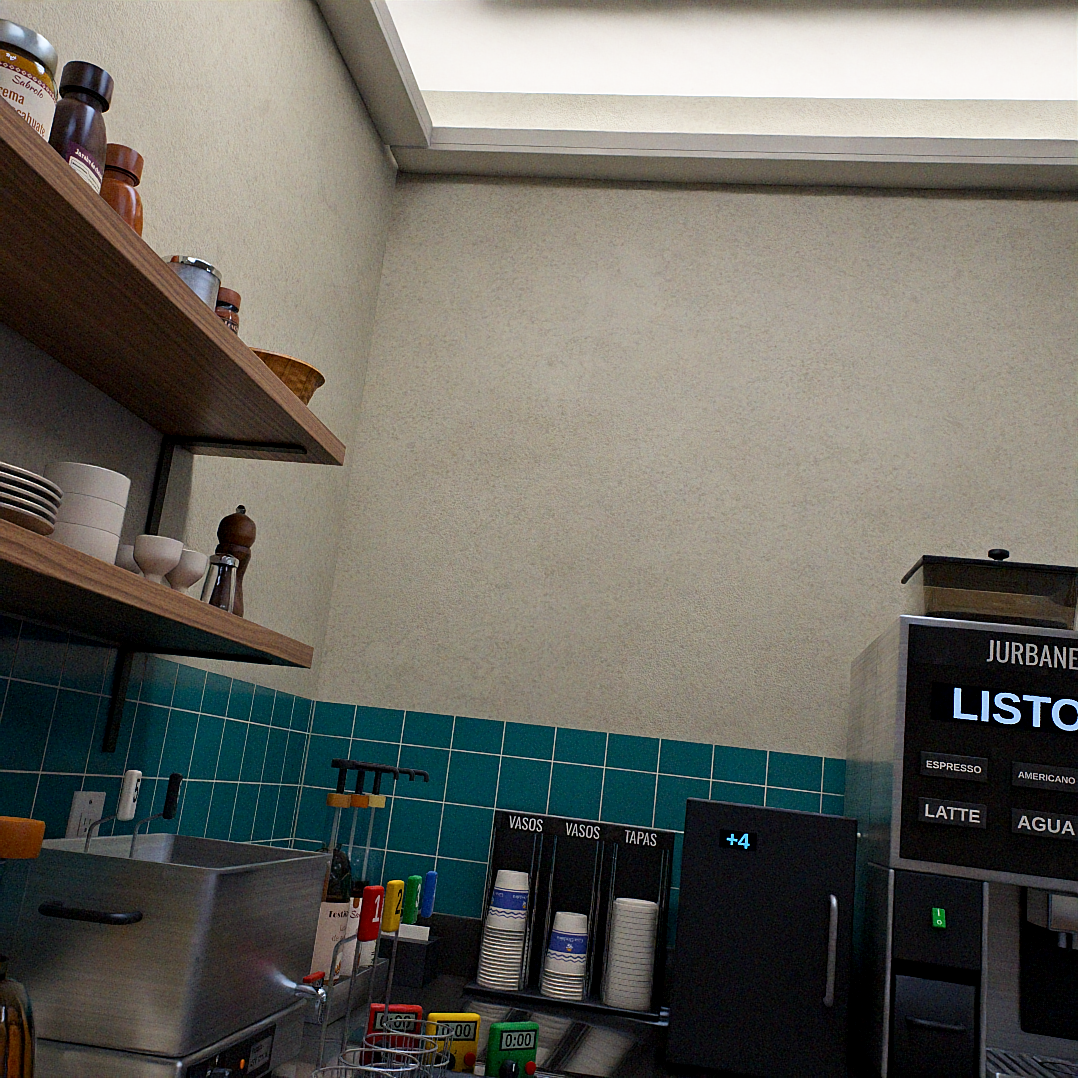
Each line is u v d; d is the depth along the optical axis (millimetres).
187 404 1428
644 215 2426
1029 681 1546
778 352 2316
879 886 1587
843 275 2335
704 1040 1550
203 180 1643
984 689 1551
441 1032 1384
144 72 1466
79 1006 1067
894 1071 1469
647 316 2373
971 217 2326
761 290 2352
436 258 2470
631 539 2269
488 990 1940
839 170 2320
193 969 1063
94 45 1353
